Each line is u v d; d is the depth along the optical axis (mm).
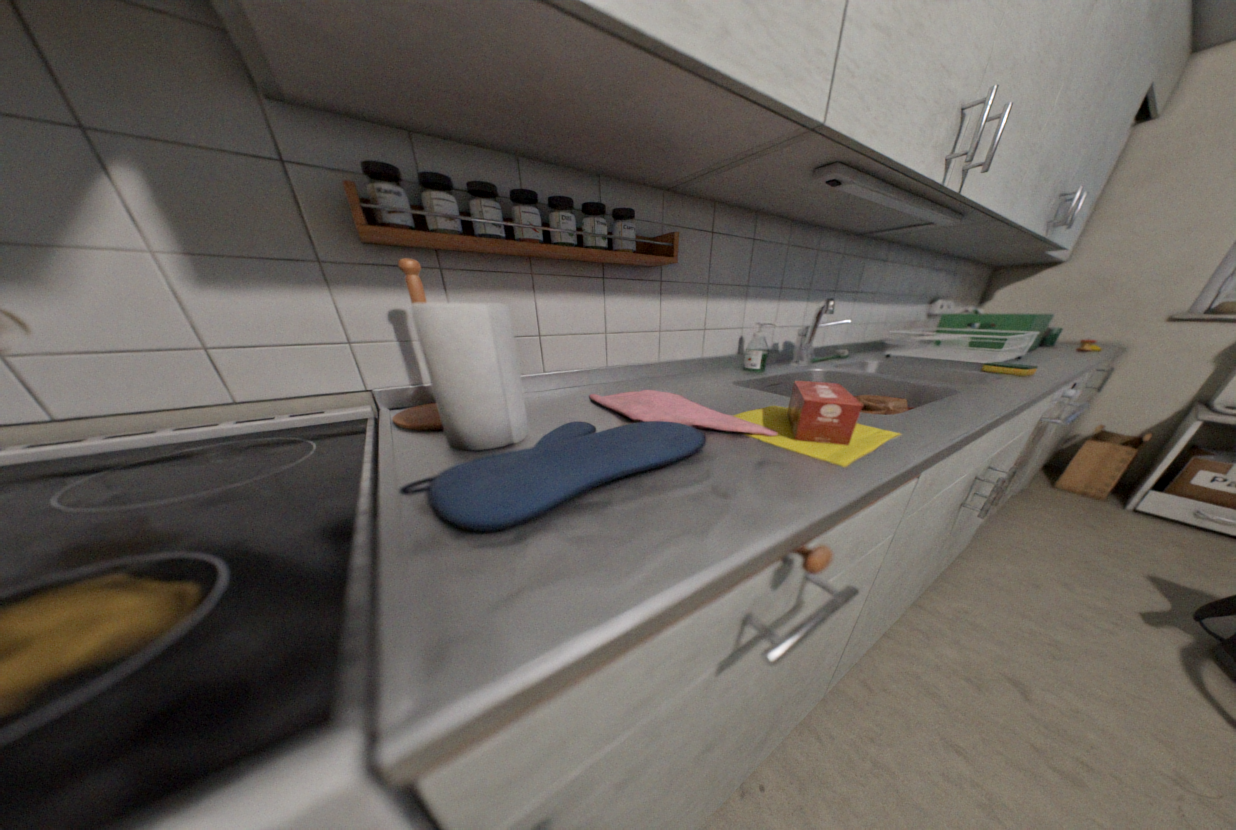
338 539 267
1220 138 1402
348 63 360
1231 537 1397
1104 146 1190
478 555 250
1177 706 799
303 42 331
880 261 1309
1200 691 831
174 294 437
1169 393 1644
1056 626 1000
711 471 381
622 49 339
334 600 211
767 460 409
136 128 381
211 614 201
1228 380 1437
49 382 411
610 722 257
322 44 334
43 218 371
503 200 589
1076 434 1909
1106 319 1734
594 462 358
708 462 403
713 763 455
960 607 1063
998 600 1089
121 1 351
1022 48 678
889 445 456
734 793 653
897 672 872
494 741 191
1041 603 1079
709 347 985
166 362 454
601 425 530
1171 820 620
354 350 555
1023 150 851
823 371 1033
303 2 288
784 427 522
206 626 193
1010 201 923
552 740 223
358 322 545
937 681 851
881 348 1575
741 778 588
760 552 256
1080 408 1179
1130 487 1790
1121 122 1194
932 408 628
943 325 1499
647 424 477
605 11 297
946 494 650
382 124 479
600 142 528
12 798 126
